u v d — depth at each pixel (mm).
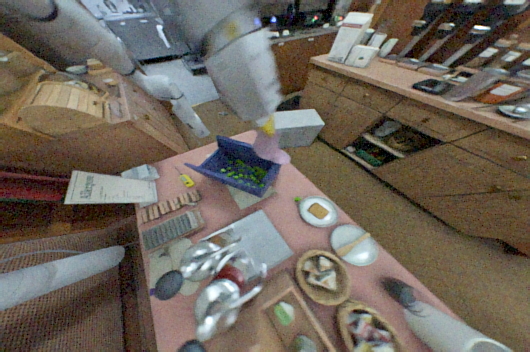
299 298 270
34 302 359
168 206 465
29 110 481
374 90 835
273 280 336
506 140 565
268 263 366
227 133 1748
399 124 987
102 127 635
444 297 813
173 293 174
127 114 686
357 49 813
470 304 792
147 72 3059
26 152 589
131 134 733
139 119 822
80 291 434
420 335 277
